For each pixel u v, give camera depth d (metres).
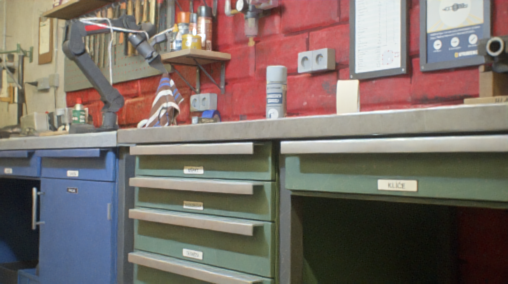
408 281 1.740
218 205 1.588
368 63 2.105
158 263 1.730
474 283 1.806
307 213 1.508
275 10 2.492
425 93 1.949
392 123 1.142
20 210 3.777
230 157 1.557
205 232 1.627
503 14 1.760
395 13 2.027
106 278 2.044
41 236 2.460
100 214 2.089
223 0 2.751
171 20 3.019
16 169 2.692
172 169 1.754
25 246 3.791
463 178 1.070
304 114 2.360
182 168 1.716
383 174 1.198
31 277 3.130
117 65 3.412
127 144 2.018
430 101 1.946
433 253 1.813
